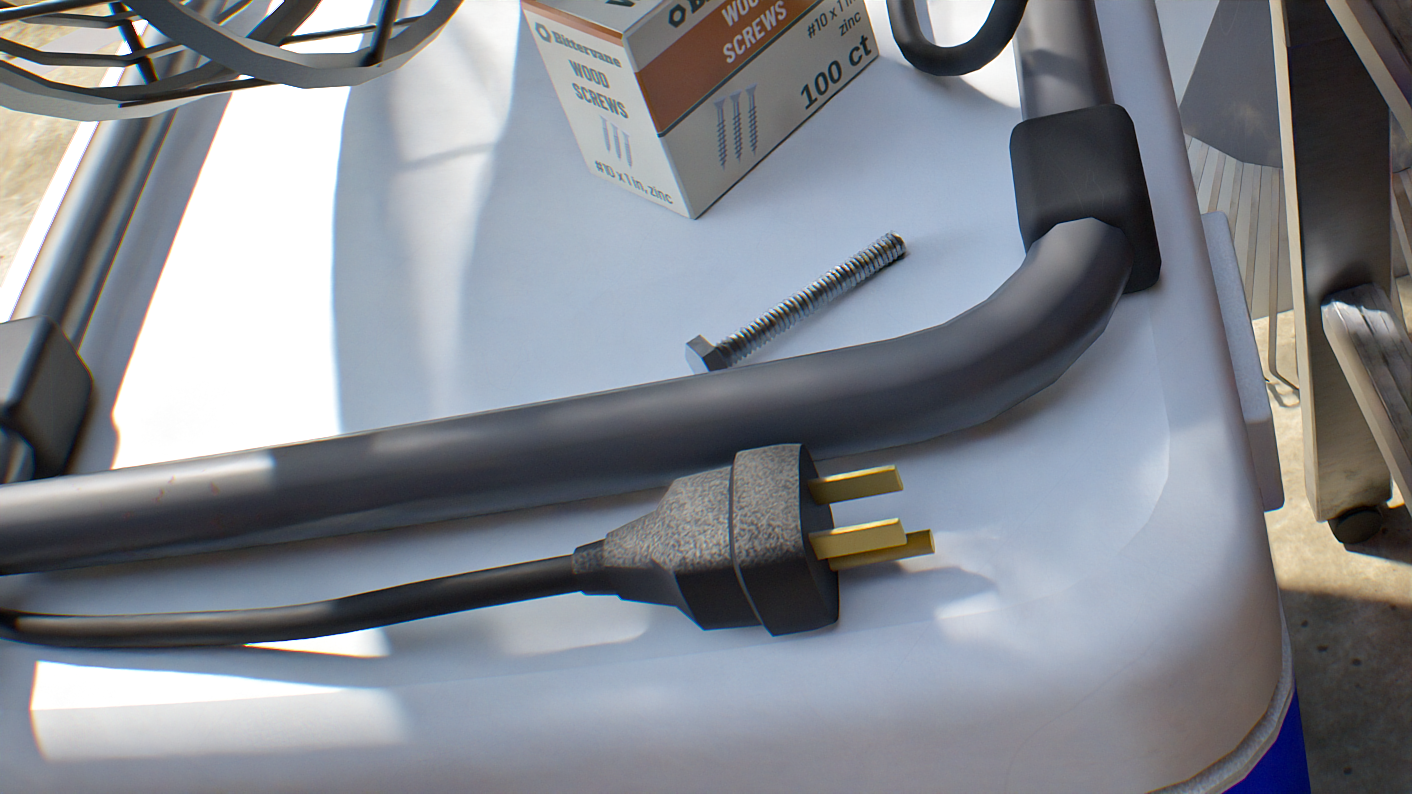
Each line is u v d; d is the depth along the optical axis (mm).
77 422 381
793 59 431
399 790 314
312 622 317
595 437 333
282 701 316
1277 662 350
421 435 336
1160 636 316
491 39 494
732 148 421
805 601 307
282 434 377
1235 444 351
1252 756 346
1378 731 1189
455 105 470
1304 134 999
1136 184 364
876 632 317
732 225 414
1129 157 371
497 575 315
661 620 324
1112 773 329
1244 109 1314
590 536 343
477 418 338
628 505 349
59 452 369
